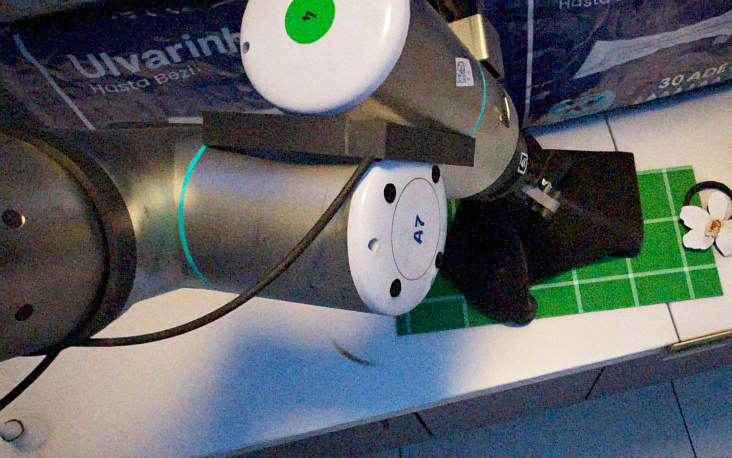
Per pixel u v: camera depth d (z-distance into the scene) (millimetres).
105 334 738
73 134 356
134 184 365
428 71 398
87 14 538
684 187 800
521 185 602
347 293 387
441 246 444
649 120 832
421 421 1306
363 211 367
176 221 405
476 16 512
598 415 1581
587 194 790
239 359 731
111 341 351
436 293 754
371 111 385
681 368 1422
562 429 1570
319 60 369
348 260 372
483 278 746
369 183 371
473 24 512
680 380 1609
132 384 721
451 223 782
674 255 772
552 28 650
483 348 738
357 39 364
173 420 709
